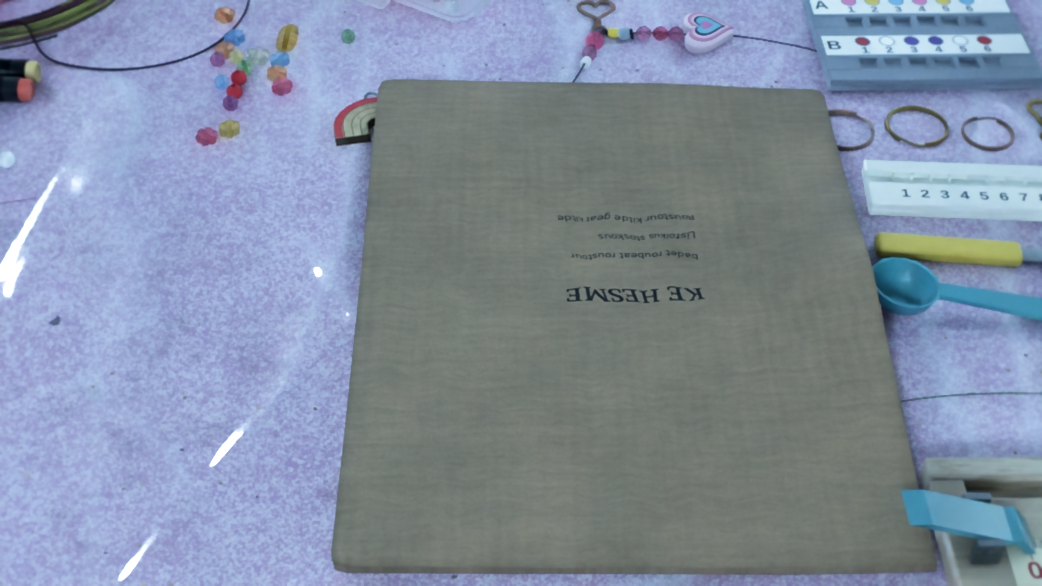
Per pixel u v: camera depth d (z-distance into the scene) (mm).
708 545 533
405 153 681
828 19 763
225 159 692
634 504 546
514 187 668
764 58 752
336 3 785
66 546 536
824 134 697
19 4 783
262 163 691
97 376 595
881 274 628
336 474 560
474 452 563
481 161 677
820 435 568
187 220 662
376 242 644
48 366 598
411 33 766
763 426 572
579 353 600
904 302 625
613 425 573
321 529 542
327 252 648
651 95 714
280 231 657
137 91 729
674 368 594
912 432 577
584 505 545
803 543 534
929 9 771
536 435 569
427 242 644
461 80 719
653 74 742
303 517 546
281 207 669
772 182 671
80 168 687
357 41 761
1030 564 516
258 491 554
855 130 711
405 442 566
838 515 542
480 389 585
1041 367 602
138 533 540
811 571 528
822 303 611
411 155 680
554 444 566
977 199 663
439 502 546
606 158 683
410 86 715
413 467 557
